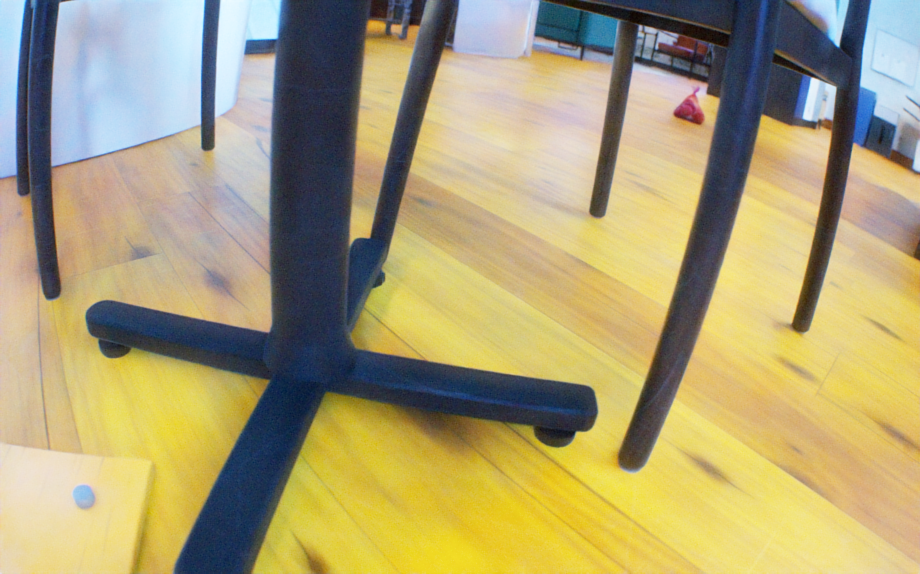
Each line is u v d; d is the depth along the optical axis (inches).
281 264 16.17
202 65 38.84
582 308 28.15
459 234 34.16
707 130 96.62
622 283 31.36
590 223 39.19
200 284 25.26
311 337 17.29
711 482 18.10
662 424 17.51
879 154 215.92
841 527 15.95
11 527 11.05
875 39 200.82
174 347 18.49
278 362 17.65
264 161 42.54
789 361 26.17
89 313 18.70
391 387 18.31
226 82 54.25
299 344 17.36
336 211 15.70
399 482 16.88
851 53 20.28
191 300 23.95
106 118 39.86
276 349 17.67
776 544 15.45
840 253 45.19
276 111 14.19
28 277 23.22
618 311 28.39
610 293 30.05
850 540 15.33
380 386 18.32
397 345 23.31
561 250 34.19
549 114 76.68
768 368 25.32
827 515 16.54
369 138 51.72
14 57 30.29
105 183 35.60
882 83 206.92
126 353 19.79
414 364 19.29
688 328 16.08
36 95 18.06
